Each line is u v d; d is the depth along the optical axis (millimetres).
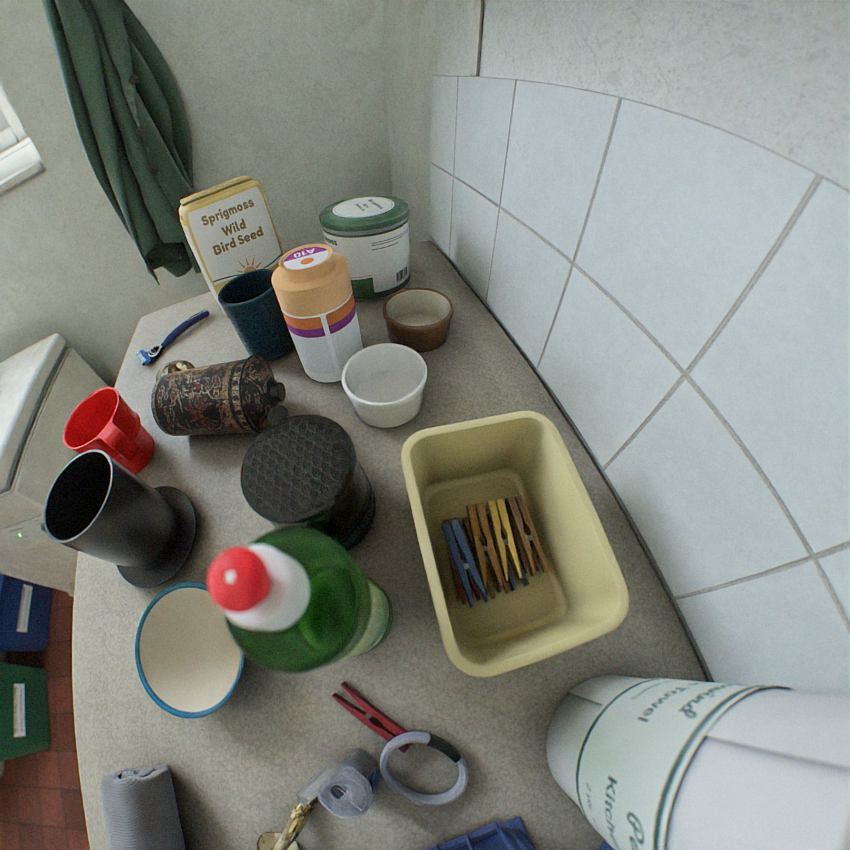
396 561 283
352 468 222
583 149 210
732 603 187
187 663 211
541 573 273
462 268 526
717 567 201
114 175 391
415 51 388
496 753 193
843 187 70
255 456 223
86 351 781
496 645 223
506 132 286
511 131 278
